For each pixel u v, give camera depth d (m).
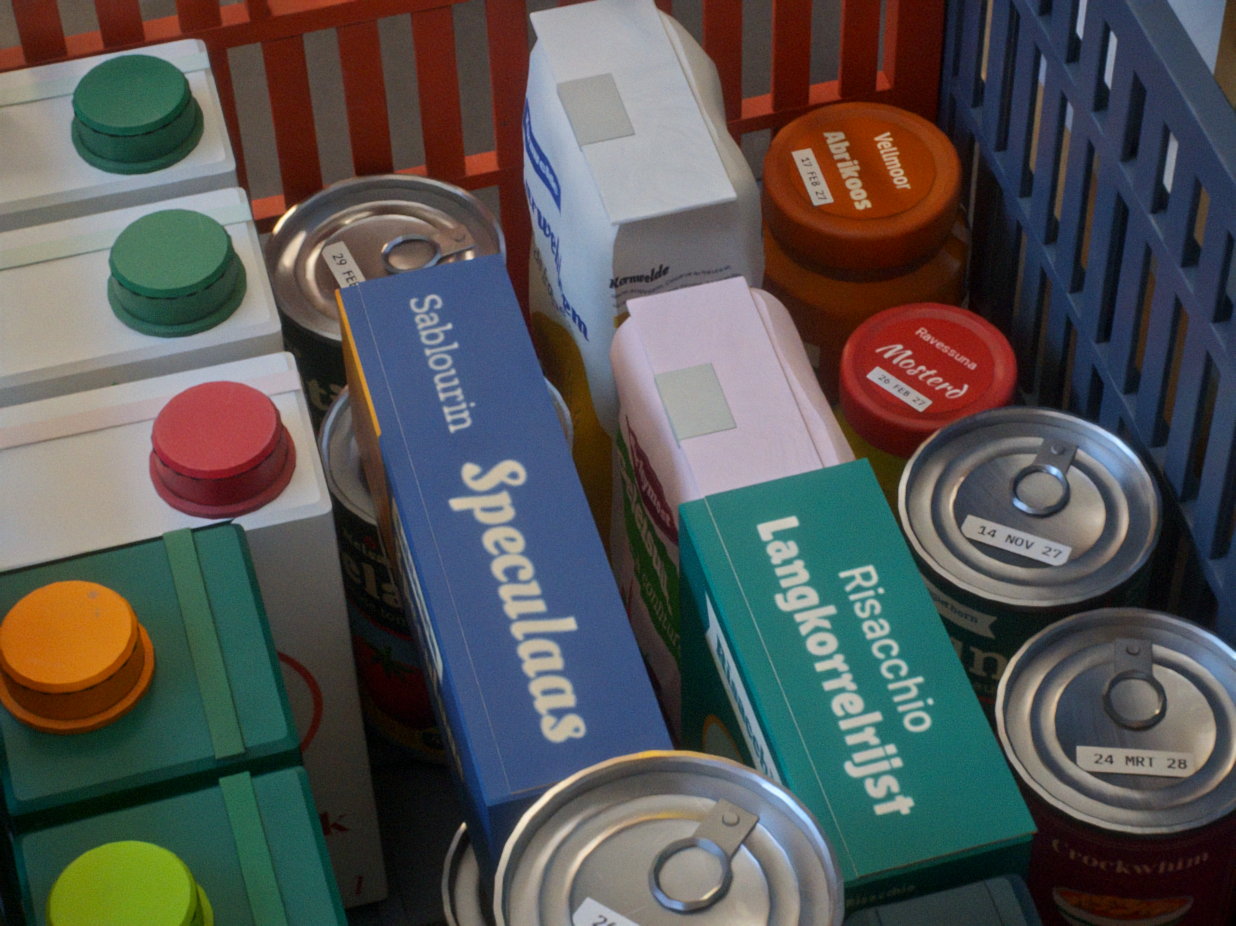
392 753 0.922
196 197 0.824
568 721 0.715
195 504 0.748
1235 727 0.791
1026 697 0.799
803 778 0.700
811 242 0.923
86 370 0.785
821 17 1.152
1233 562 0.814
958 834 0.688
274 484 0.752
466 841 0.771
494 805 0.702
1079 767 0.783
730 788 0.649
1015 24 0.909
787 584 0.737
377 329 0.800
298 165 0.926
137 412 0.771
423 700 0.895
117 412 0.771
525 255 0.981
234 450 0.743
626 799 0.647
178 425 0.749
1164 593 0.877
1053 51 0.864
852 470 0.760
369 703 0.918
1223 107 0.769
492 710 0.717
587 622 0.734
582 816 0.645
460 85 1.131
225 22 0.879
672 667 0.853
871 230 0.916
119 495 0.754
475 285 0.810
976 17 0.928
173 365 0.791
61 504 0.752
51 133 0.842
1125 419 0.873
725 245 0.858
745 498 0.755
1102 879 0.785
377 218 0.923
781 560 0.742
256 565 0.759
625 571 0.905
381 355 0.794
